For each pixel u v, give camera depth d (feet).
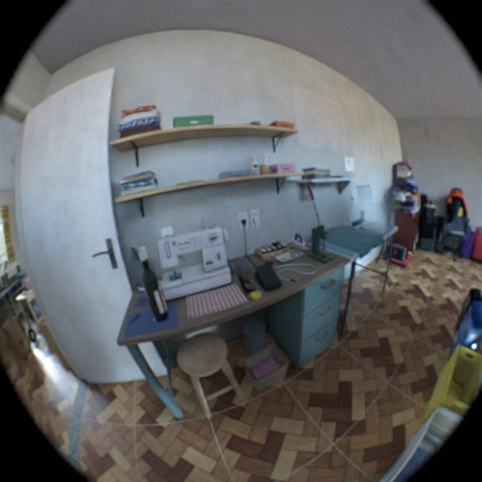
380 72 3.894
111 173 2.825
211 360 2.475
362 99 5.812
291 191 4.736
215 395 2.467
